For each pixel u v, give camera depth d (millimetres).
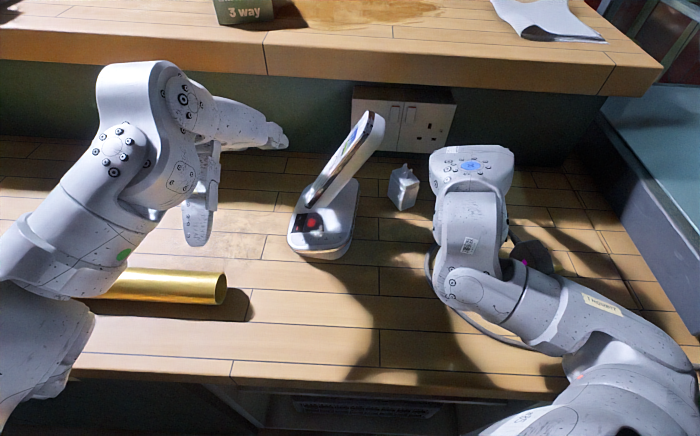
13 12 404
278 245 439
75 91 496
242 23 413
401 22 440
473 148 344
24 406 681
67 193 198
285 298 390
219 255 425
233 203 484
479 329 371
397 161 563
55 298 203
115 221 203
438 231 266
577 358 267
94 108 517
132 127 205
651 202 432
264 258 425
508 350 362
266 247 436
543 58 386
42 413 748
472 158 325
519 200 515
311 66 399
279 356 347
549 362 356
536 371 349
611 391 171
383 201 500
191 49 389
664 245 411
